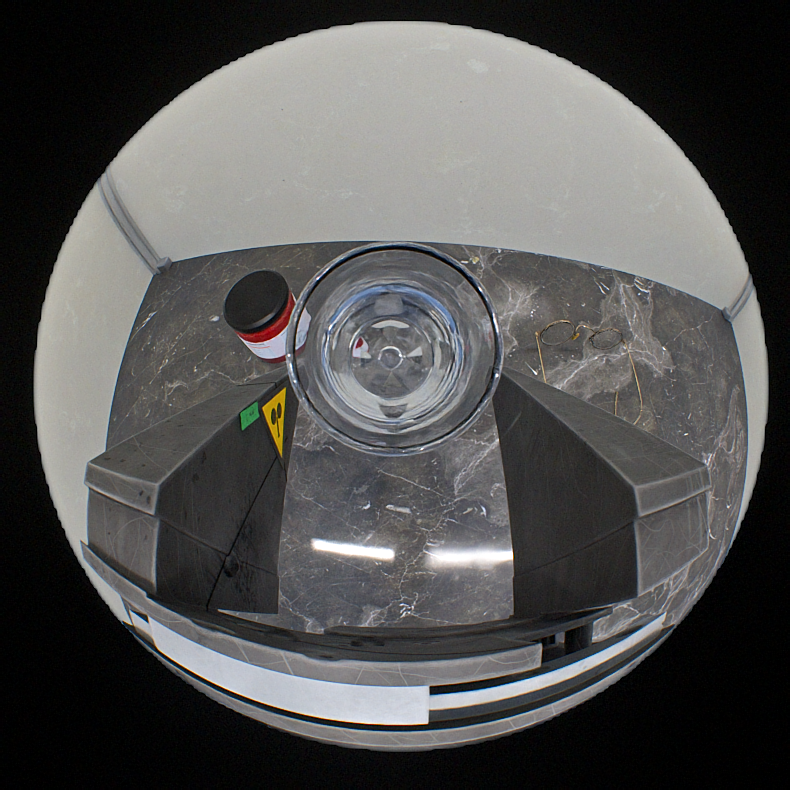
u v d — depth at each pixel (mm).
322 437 325
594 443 59
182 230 357
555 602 61
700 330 352
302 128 237
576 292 370
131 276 359
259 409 88
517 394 103
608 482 50
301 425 329
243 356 357
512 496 103
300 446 322
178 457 51
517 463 100
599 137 197
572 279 377
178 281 404
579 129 199
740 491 253
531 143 237
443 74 174
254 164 275
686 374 330
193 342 367
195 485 53
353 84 189
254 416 84
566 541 63
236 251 412
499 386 122
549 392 94
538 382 105
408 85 191
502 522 292
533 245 379
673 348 343
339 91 196
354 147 266
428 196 328
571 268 383
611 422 70
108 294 312
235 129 220
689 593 215
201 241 386
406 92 199
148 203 287
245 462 78
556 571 65
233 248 409
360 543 291
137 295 385
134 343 375
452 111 217
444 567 281
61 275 173
